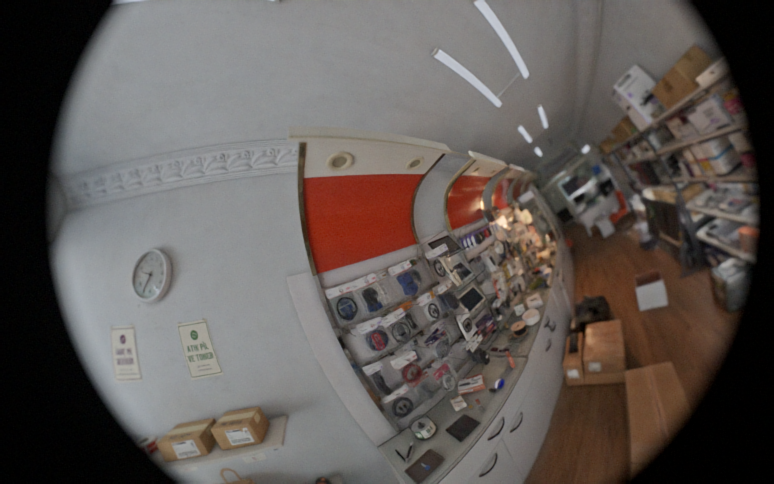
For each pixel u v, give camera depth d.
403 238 1.202
